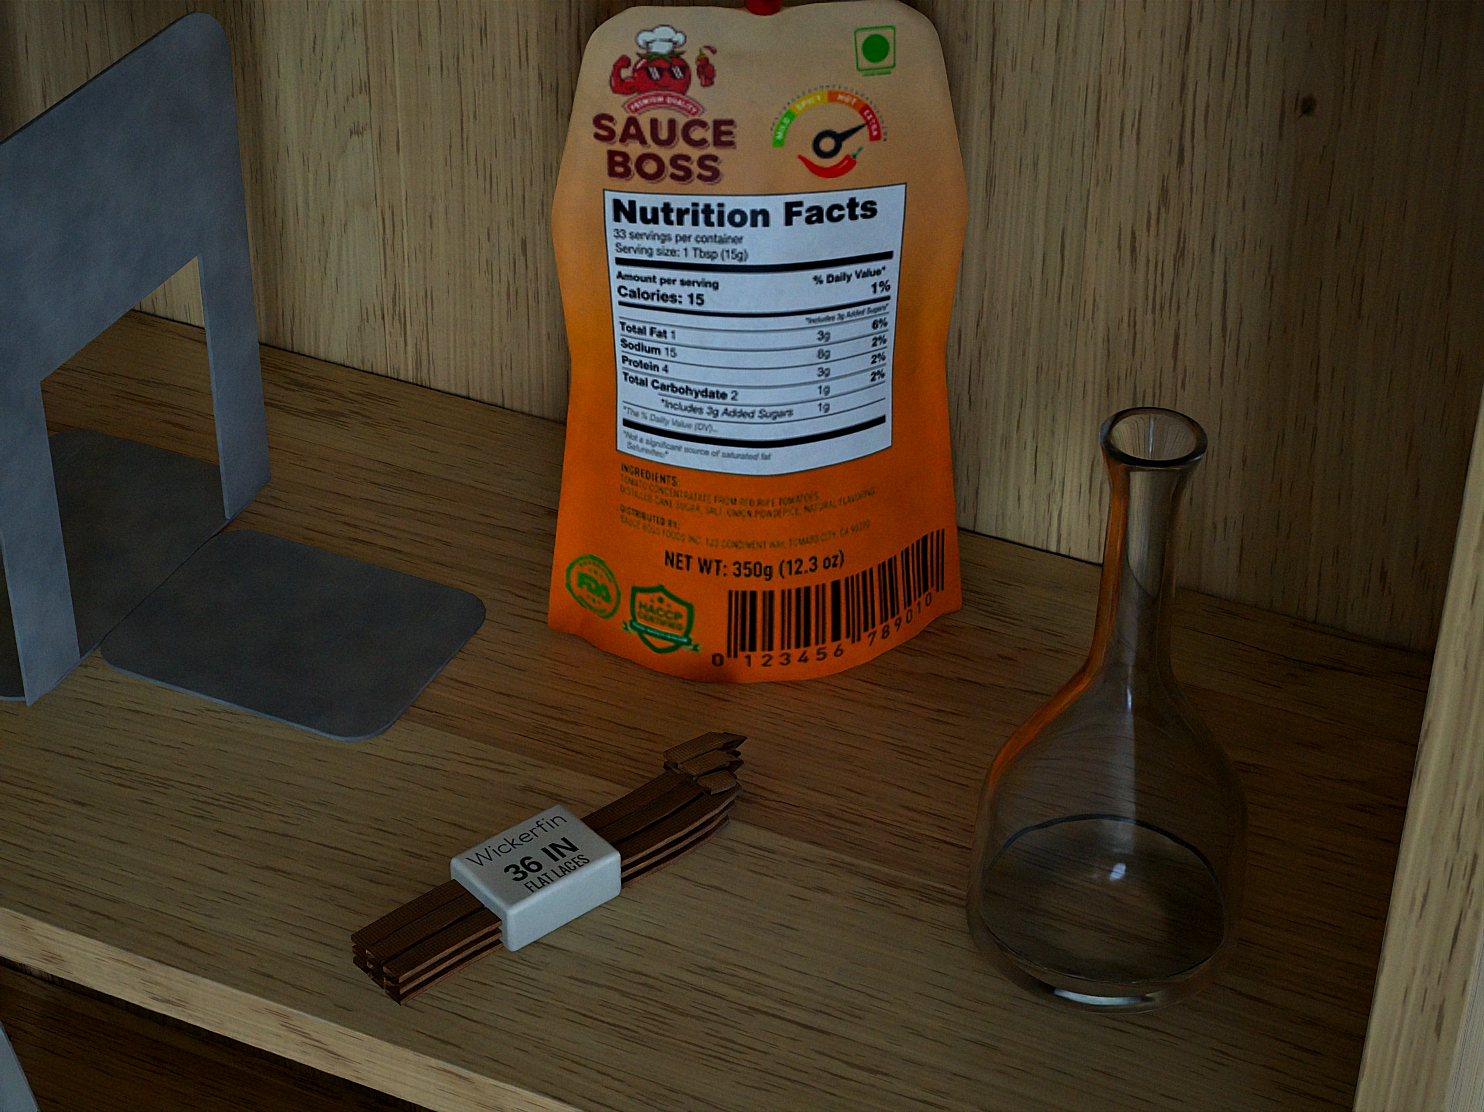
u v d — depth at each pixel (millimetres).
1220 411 850
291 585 880
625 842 776
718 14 759
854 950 757
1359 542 854
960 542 905
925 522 848
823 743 825
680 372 798
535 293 934
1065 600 881
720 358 793
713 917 767
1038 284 854
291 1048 746
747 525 816
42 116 767
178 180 833
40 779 809
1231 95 797
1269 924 767
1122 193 826
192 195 842
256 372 900
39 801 801
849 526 825
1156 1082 721
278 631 861
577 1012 738
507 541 902
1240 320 832
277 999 741
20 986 1234
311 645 856
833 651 843
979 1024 736
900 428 823
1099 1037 733
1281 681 850
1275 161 801
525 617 871
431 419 957
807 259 785
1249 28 784
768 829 795
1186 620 874
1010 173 838
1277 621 874
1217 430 854
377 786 808
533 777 812
